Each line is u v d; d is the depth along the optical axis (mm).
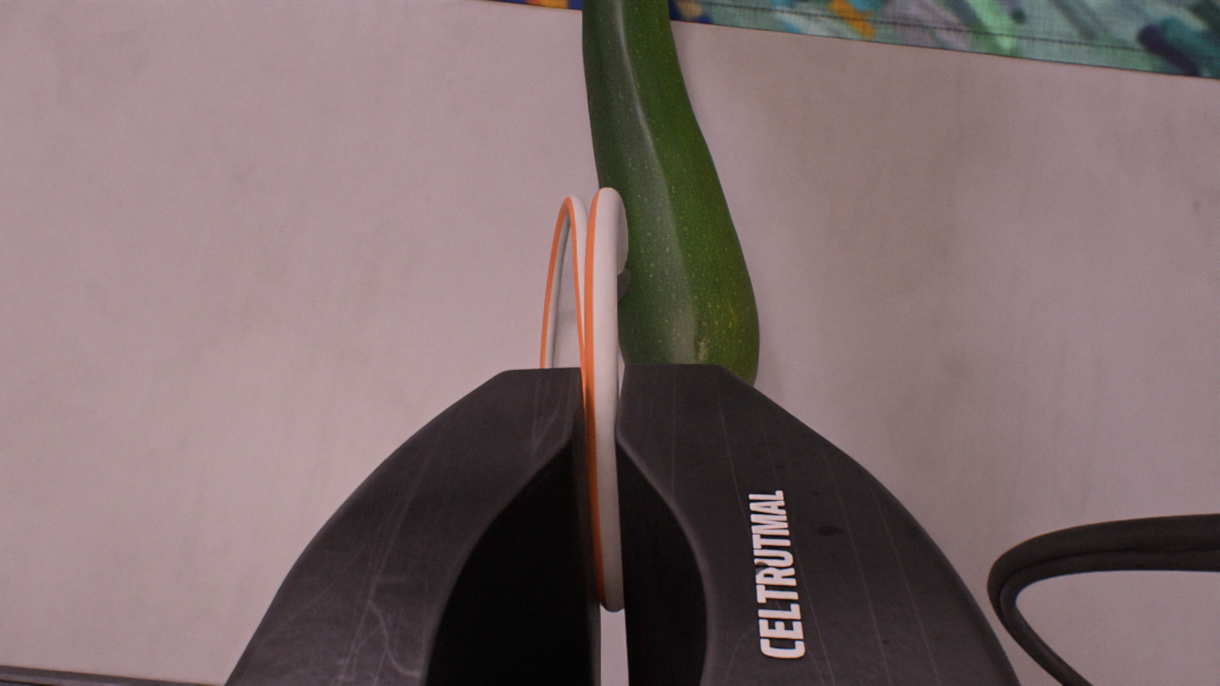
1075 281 322
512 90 327
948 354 316
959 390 314
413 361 310
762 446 93
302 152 321
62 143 319
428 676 65
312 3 330
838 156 327
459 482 89
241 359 308
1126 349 318
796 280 319
